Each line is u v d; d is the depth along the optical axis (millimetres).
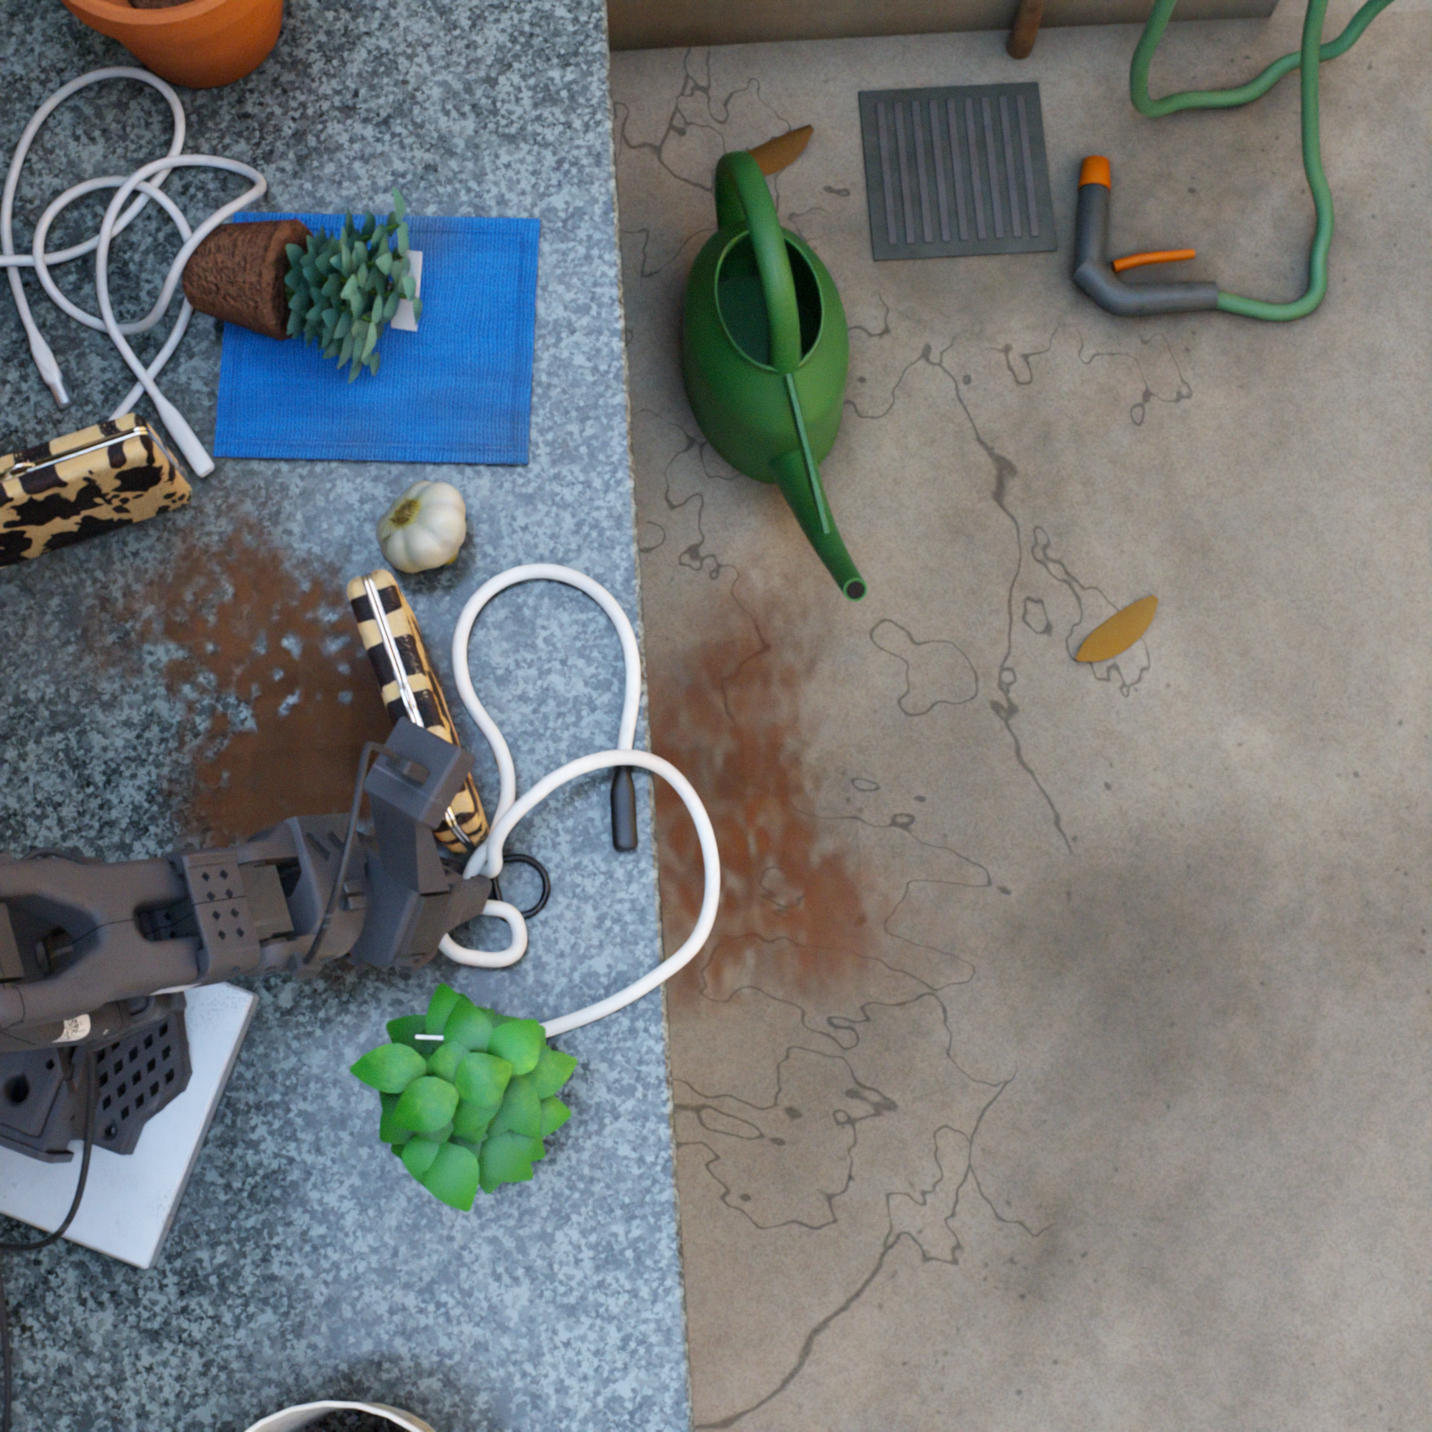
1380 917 1875
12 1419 961
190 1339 970
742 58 2043
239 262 1017
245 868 853
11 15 1108
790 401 1775
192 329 1072
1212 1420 1785
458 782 875
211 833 1018
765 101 2033
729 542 1942
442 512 1011
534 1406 965
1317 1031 1854
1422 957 1868
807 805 1892
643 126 2027
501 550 1049
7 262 1067
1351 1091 1843
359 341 1030
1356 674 1921
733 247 1914
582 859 1018
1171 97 1995
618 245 1084
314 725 1030
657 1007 1003
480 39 1106
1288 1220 1820
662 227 2005
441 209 1086
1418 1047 1851
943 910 1873
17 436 1059
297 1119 991
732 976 1860
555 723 1031
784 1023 1852
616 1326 973
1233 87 2041
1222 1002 1858
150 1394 964
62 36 1106
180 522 1051
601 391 1066
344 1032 1000
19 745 1027
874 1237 1815
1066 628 1927
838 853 1883
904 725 1908
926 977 1861
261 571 1046
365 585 951
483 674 1036
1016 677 1918
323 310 1009
